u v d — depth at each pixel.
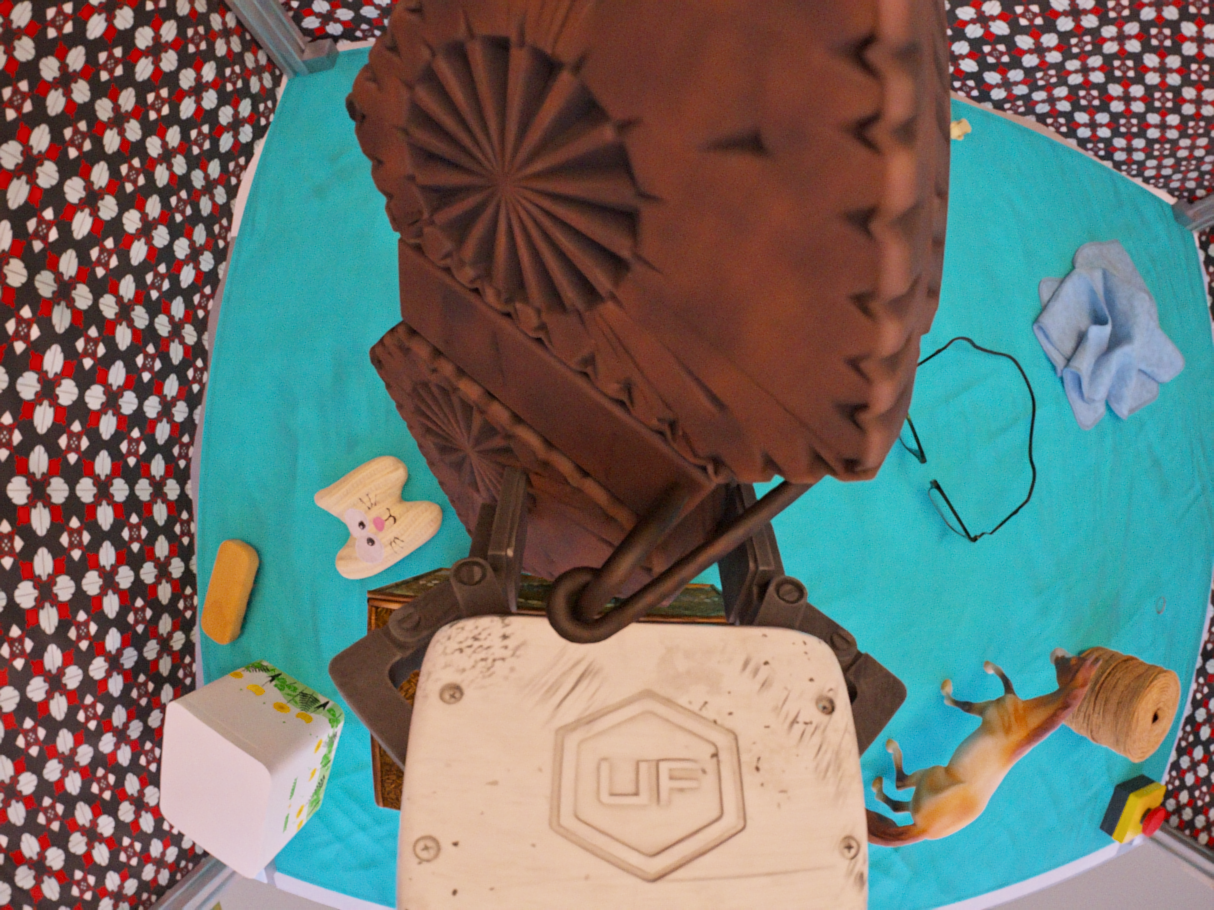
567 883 0.082
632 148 0.079
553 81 0.079
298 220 0.452
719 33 0.058
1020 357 0.430
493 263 0.124
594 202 0.094
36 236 0.223
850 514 0.430
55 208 0.232
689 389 0.110
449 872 0.082
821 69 0.054
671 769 0.102
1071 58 0.311
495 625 0.126
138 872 0.281
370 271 0.448
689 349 0.103
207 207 0.409
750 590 0.167
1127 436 0.423
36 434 0.253
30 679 0.226
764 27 0.054
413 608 0.149
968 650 0.422
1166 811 0.373
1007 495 0.426
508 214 0.107
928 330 0.116
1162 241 0.428
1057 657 0.311
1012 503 0.426
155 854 0.312
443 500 0.439
